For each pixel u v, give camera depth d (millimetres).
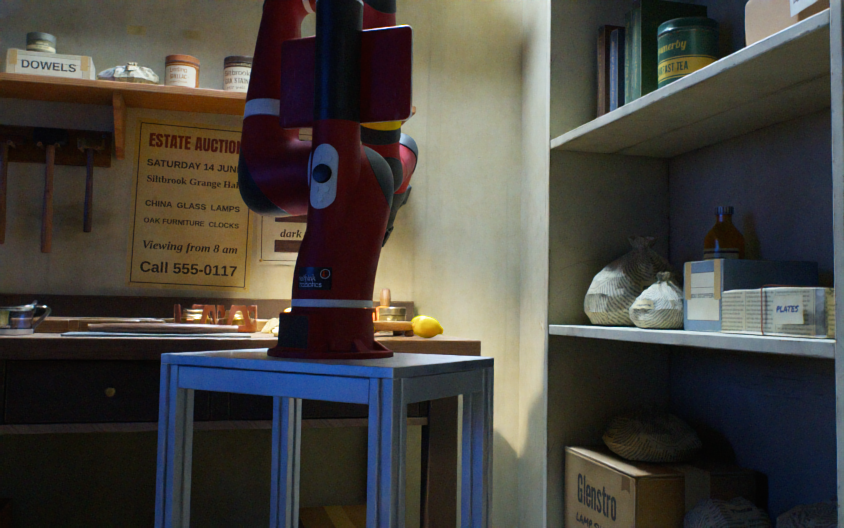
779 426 1424
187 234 2359
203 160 2383
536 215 2510
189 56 2245
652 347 1752
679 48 1384
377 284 2500
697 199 1686
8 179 2249
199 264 2363
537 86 2537
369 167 1422
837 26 935
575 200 1726
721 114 1388
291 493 1595
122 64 2344
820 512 1093
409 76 1395
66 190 2286
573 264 1716
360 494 2448
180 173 2364
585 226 1728
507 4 2668
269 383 1248
